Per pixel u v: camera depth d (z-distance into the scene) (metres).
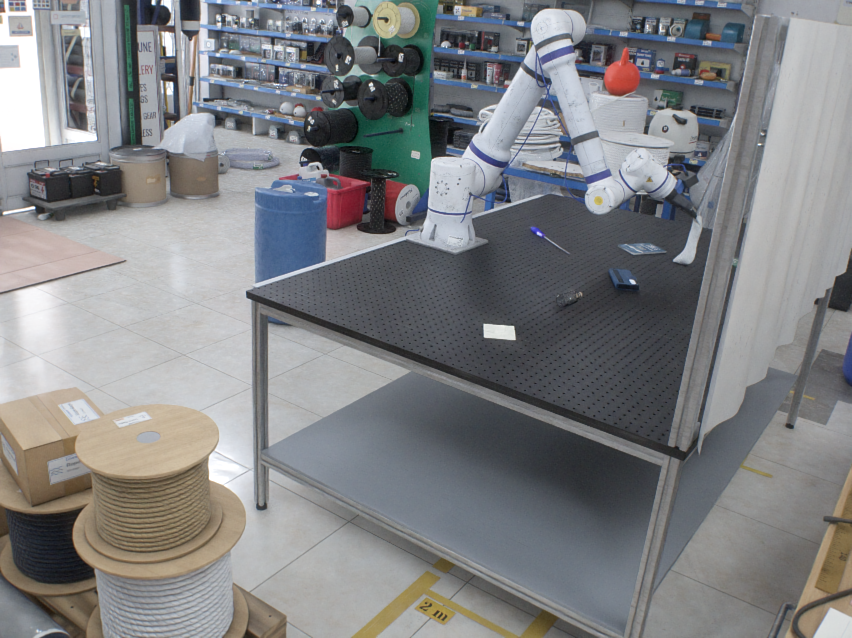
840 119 1.989
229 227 5.505
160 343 3.703
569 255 2.869
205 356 3.611
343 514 2.603
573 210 3.499
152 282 4.426
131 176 5.737
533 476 2.472
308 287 2.379
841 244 2.677
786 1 5.911
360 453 2.525
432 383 3.014
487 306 2.338
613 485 2.455
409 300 2.338
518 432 2.718
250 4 8.432
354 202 5.705
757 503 2.822
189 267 4.696
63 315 3.919
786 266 1.864
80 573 2.006
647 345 2.152
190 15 6.639
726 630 2.218
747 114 1.406
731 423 2.881
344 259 2.646
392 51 5.499
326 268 2.549
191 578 1.724
